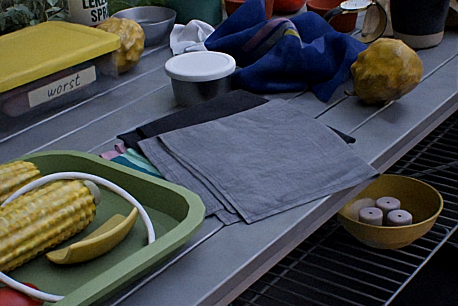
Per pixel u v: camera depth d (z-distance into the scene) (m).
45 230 0.609
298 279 1.559
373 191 1.122
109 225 0.651
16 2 3.640
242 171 0.711
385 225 1.082
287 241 0.655
